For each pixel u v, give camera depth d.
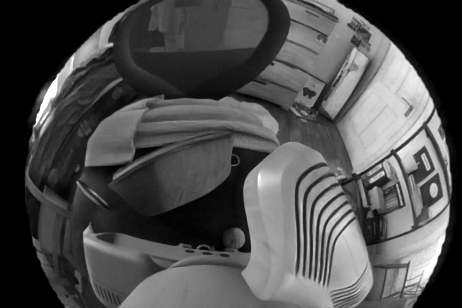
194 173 0.162
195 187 0.170
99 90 0.461
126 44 0.107
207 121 0.237
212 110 0.266
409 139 0.347
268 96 1.162
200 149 0.156
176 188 0.158
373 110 0.801
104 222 0.152
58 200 0.329
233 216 0.207
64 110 0.214
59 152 0.303
